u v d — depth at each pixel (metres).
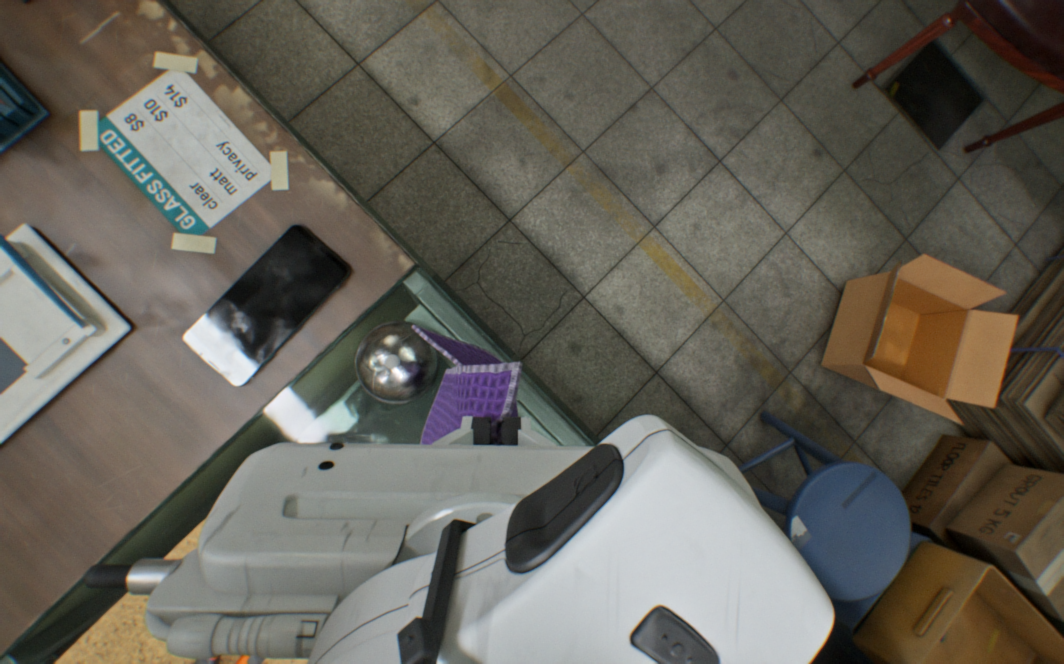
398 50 1.503
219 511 0.182
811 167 1.675
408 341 0.512
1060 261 1.753
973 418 1.630
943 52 1.781
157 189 0.529
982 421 1.594
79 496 0.501
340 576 0.164
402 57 1.503
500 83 1.541
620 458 0.113
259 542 0.167
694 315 1.583
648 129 1.600
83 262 0.515
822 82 1.702
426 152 1.496
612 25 1.606
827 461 1.254
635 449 0.111
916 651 1.091
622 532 0.102
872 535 1.137
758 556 0.110
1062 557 1.307
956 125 1.768
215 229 0.535
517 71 1.551
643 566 0.104
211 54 0.547
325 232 0.551
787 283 1.636
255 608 0.160
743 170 1.639
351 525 0.177
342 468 0.210
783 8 1.699
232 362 0.520
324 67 1.469
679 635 0.105
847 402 1.641
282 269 0.534
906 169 1.728
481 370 0.312
